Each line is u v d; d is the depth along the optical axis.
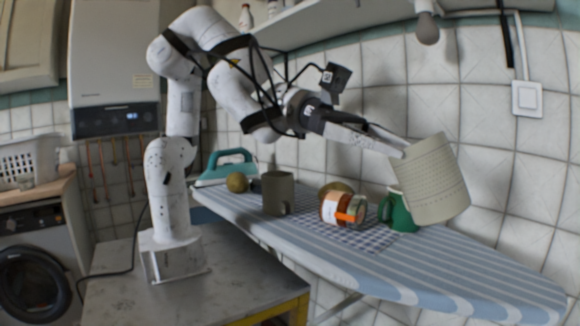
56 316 0.908
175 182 0.456
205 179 0.954
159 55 0.383
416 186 0.247
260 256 0.563
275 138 0.417
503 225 0.404
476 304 0.226
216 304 0.402
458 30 0.403
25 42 0.827
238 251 0.590
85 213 1.474
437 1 0.370
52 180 1.006
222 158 1.580
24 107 1.114
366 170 0.741
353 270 0.347
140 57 1.138
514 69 0.315
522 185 0.354
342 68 0.317
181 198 0.473
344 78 0.335
